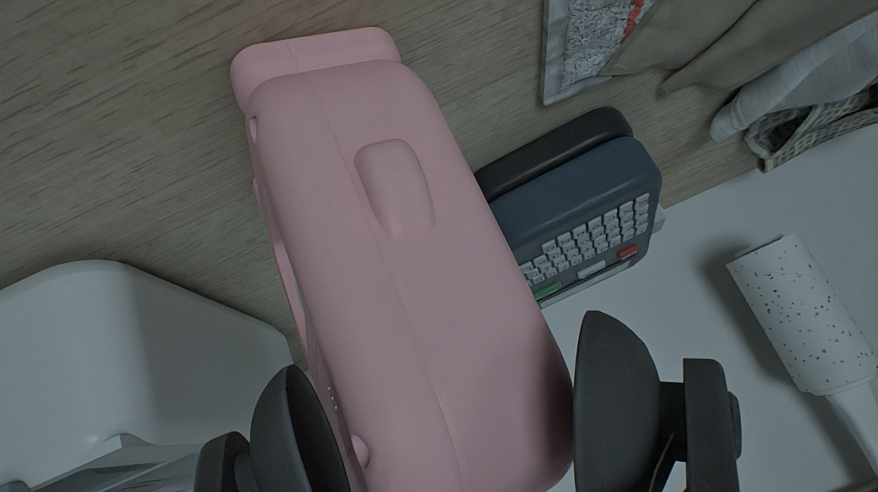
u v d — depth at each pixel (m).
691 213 0.478
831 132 0.417
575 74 0.215
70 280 0.183
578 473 0.084
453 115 0.215
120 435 0.167
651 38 0.210
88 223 0.186
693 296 0.456
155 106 0.152
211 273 0.254
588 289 0.473
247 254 0.252
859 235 0.449
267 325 0.320
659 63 0.233
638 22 0.200
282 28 0.145
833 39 0.240
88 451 0.166
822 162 0.473
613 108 0.258
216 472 0.100
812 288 0.369
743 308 0.446
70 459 0.165
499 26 0.179
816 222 0.458
